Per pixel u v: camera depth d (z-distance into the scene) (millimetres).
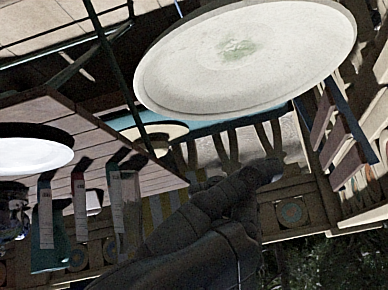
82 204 811
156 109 772
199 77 784
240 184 222
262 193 1925
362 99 887
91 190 1014
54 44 1505
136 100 1483
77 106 560
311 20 636
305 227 1823
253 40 699
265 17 626
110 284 180
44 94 485
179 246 194
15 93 541
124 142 719
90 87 1896
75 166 798
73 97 1961
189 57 707
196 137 1913
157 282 180
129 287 176
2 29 1364
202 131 1828
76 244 2130
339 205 1762
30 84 1760
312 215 1842
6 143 593
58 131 601
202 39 661
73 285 5476
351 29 607
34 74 1685
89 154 740
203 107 858
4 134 577
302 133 1924
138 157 821
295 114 2005
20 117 529
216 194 217
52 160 693
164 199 2026
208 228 207
